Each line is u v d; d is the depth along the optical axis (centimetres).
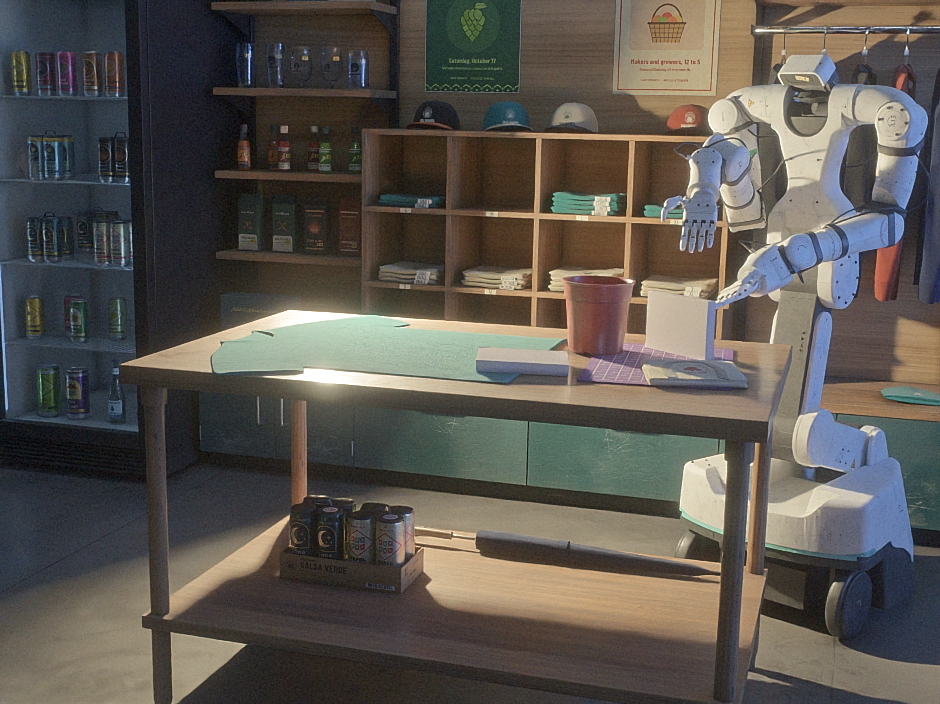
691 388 240.2
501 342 283.3
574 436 415.3
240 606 270.0
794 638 320.0
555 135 405.9
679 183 433.3
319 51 464.5
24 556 367.8
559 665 244.0
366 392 237.1
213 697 281.5
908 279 416.2
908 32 375.5
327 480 450.2
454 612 269.1
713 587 286.4
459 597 277.5
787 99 317.6
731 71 421.5
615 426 223.5
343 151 468.7
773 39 415.6
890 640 319.9
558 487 420.1
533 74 441.9
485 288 423.6
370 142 429.6
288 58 468.7
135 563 363.9
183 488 437.2
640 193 416.2
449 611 269.5
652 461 408.7
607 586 285.8
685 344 271.0
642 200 421.2
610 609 272.4
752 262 287.3
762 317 432.8
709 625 264.8
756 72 416.2
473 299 454.4
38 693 281.8
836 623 313.0
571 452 416.6
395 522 278.6
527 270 439.6
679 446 405.1
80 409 458.3
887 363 422.9
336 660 301.8
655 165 434.7
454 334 292.5
